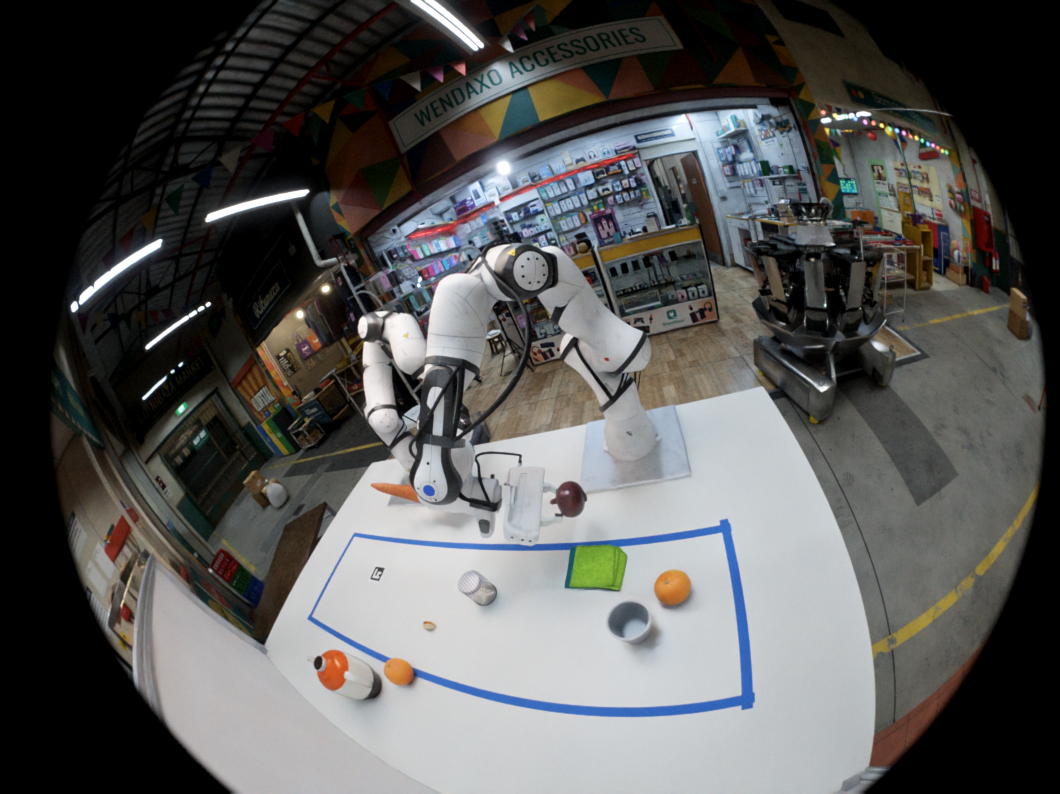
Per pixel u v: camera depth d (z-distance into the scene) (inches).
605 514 30.87
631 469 33.79
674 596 19.03
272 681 15.41
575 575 25.59
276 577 55.41
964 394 27.55
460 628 24.67
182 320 86.69
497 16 45.51
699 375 91.72
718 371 89.36
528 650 21.15
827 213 40.97
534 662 20.03
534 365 146.30
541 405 113.47
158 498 79.45
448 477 20.25
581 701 16.04
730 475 28.04
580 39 51.55
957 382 31.36
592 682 17.20
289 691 16.19
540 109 73.29
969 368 28.40
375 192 96.99
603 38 49.99
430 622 25.80
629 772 9.71
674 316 118.93
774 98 52.77
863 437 46.20
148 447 100.91
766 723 8.84
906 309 64.39
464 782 10.51
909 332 56.39
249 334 156.80
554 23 47.60
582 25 47.21
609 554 26.22
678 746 10.40
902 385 46.94
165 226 47.45
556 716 15.38
